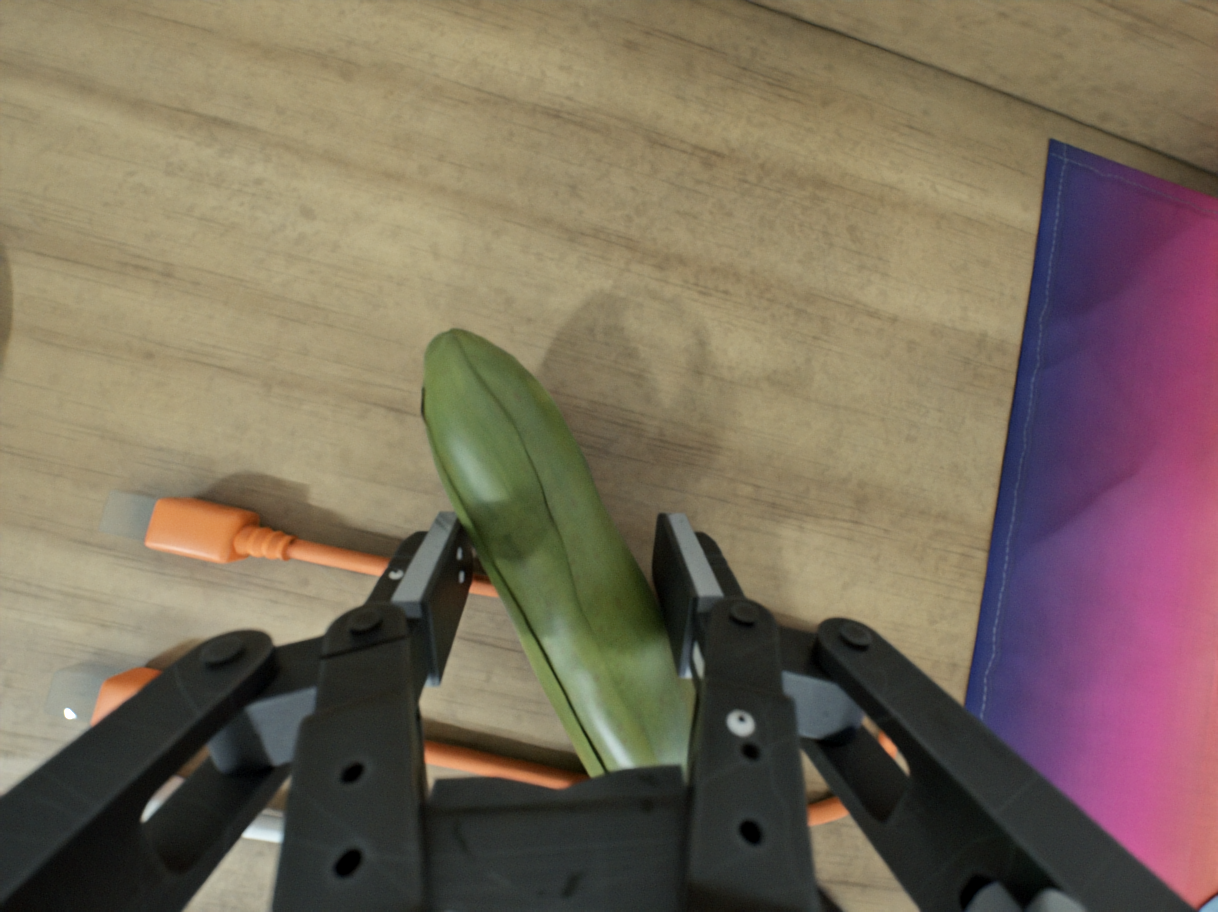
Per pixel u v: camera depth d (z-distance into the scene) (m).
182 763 0.056
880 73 0.162
